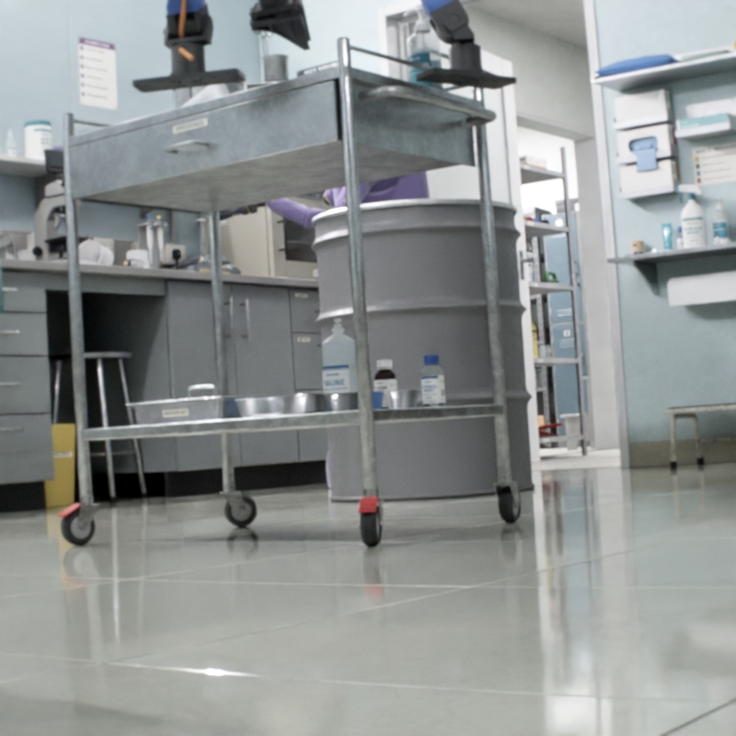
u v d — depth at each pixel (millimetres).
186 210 3284
